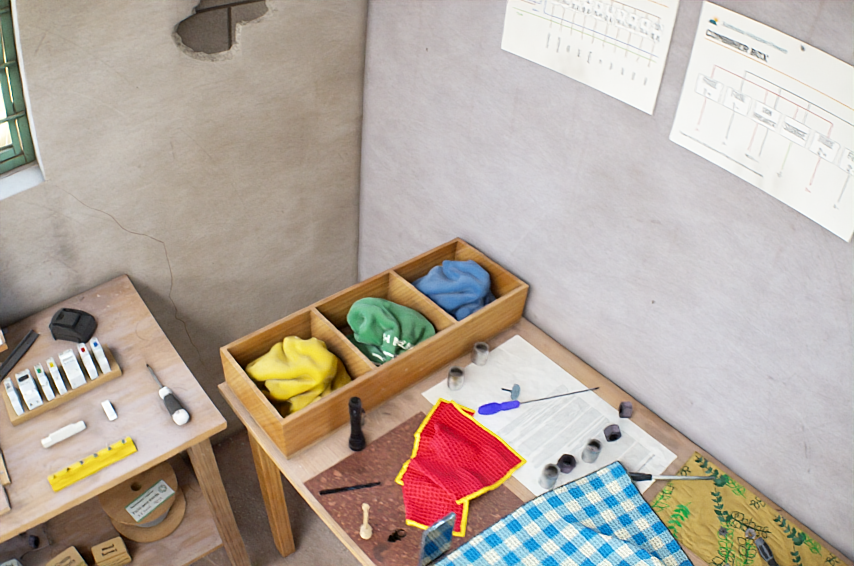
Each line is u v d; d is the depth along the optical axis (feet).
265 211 5.864
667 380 4.441
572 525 3.748
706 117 3.439
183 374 4.240
